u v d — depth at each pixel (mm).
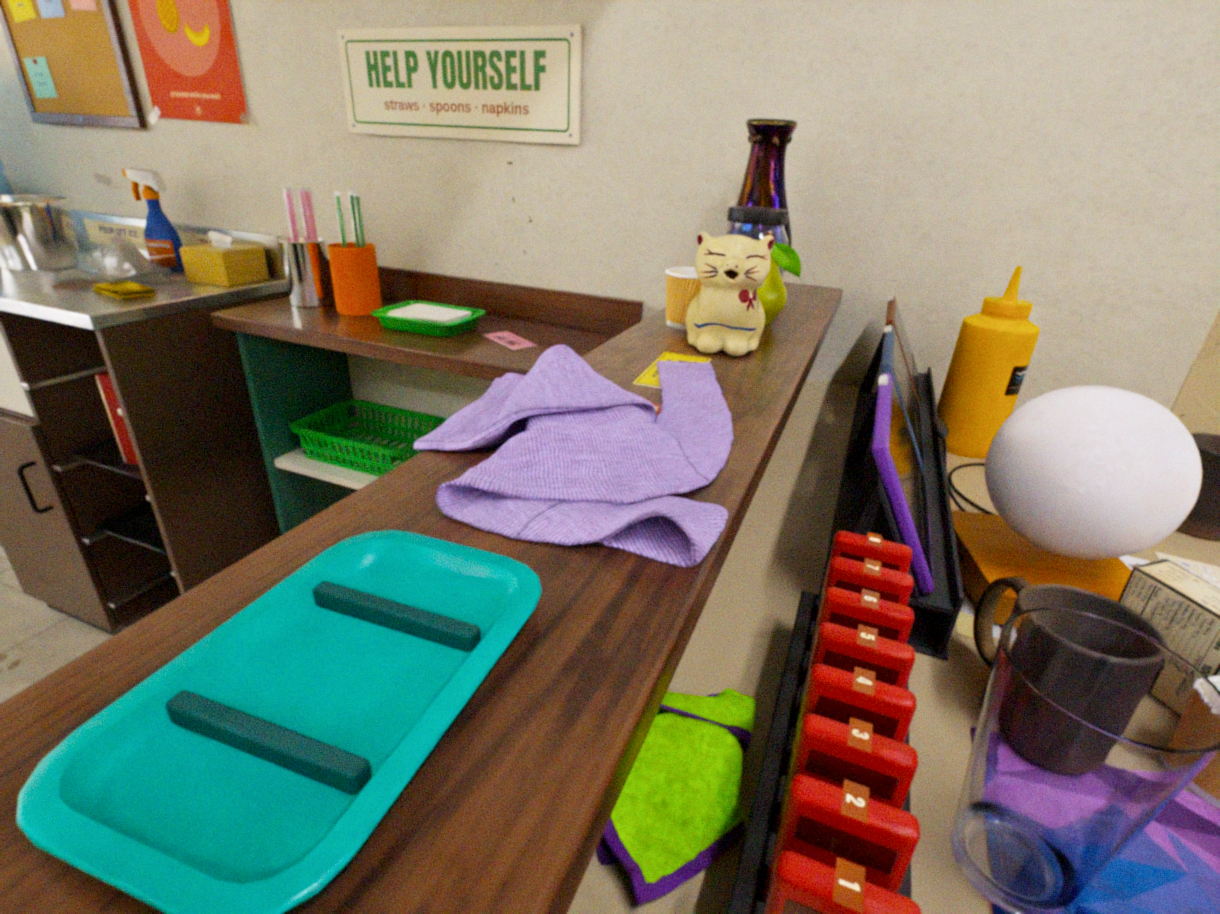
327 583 277
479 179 1234
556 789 207
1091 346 962
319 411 1463
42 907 168
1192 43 795
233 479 1492
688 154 1071
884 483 473
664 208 1122
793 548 640
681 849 346
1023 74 867
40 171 1709
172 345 1294
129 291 1259
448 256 1330
